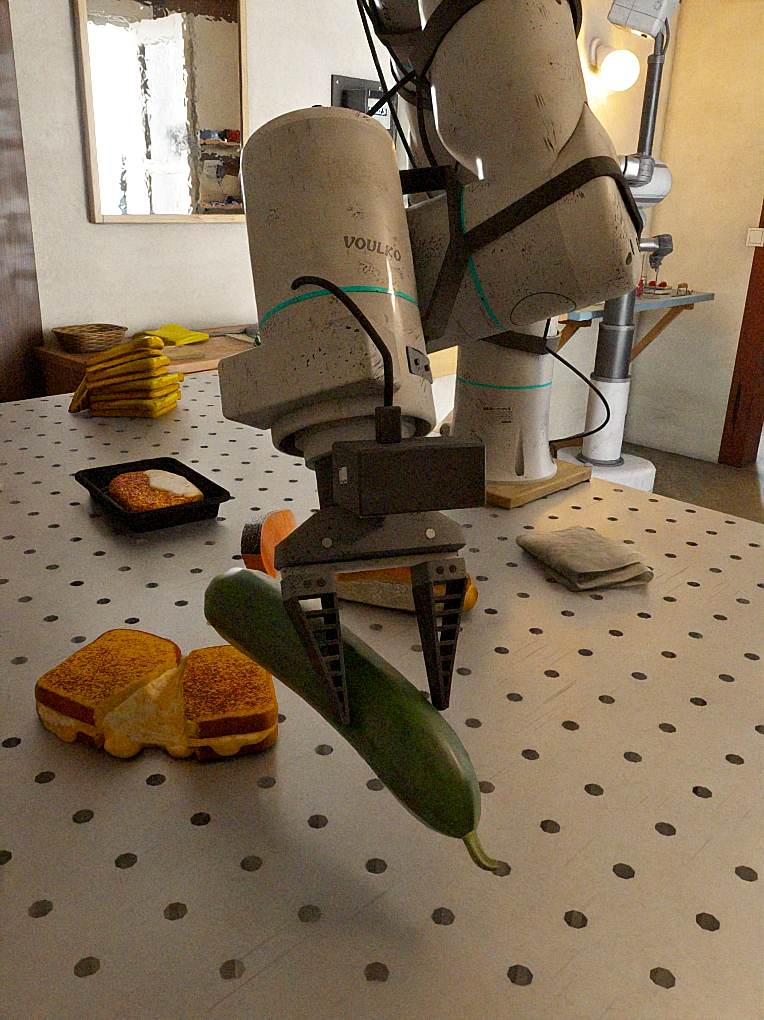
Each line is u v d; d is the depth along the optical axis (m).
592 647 0.734
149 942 0.436
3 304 2.106
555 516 1.030
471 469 0.418
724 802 0.551
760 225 3.965
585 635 0.754
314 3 2.531
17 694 0.639
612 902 0.470
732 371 4.209
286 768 0.569
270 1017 0.399
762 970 0.432
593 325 4.163
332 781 0.558
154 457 1.195
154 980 0.415
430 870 0.488
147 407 1.375
